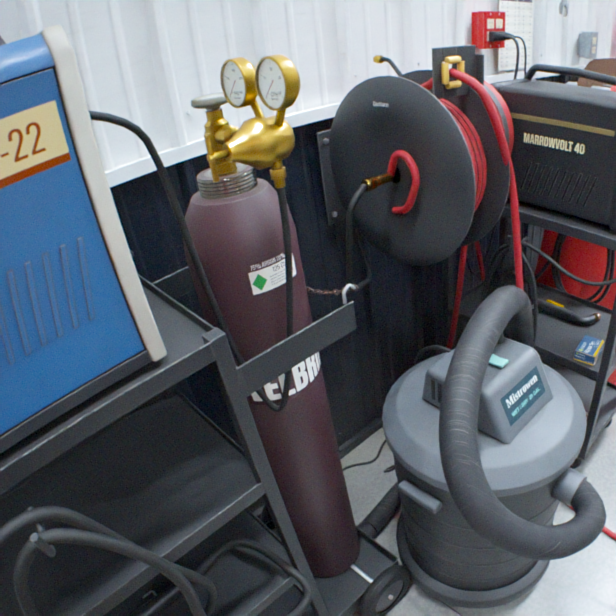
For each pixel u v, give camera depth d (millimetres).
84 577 634
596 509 917
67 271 451
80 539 467
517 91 1122
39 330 448
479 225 1113
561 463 946
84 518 508
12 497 742
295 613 823
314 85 1068
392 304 1631
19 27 564
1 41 379
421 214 1045
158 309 696
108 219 463
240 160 571
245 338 778
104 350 520
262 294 742
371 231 1168
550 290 1695
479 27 1313
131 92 770
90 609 580
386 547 1442
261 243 702
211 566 960
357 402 1696
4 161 357
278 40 946
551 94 1074
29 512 447
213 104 608
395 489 1537
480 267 1754
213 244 680
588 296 1772
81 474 792
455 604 1225
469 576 1167
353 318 781
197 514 734
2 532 419
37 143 375
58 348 474
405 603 1301
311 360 886
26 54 336
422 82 1003
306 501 1050
